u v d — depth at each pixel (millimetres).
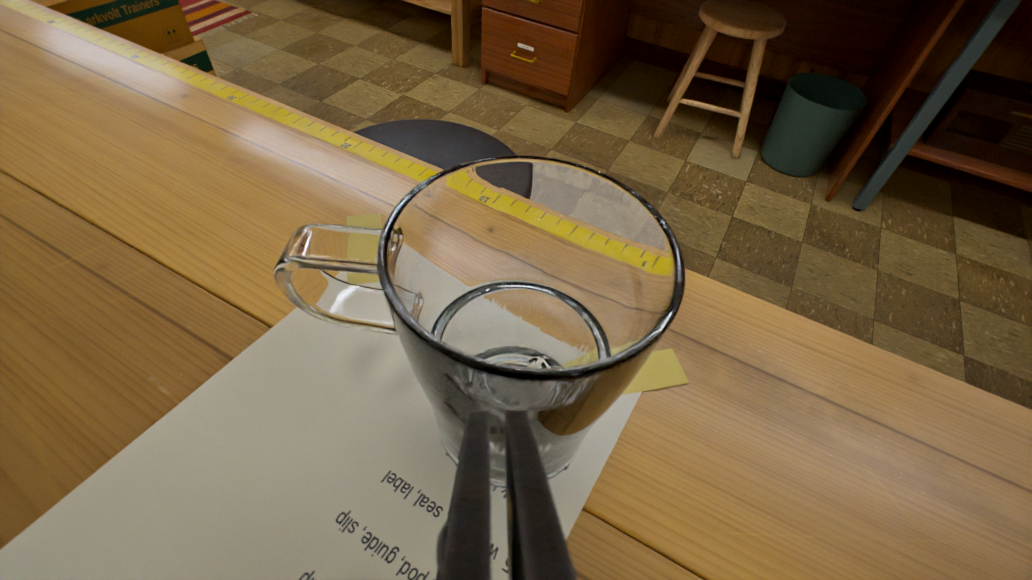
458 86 2182
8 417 190
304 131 326
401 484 182
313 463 185
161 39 1650
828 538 181
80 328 217
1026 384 1334
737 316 247
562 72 1972
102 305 226
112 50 379
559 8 1819
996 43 1822
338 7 2652
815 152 1806
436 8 2203
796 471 196
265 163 302
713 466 196
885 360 235
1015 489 198
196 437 189
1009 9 1282
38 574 157
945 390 226
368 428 196
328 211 277
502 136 1947
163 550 164
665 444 200
